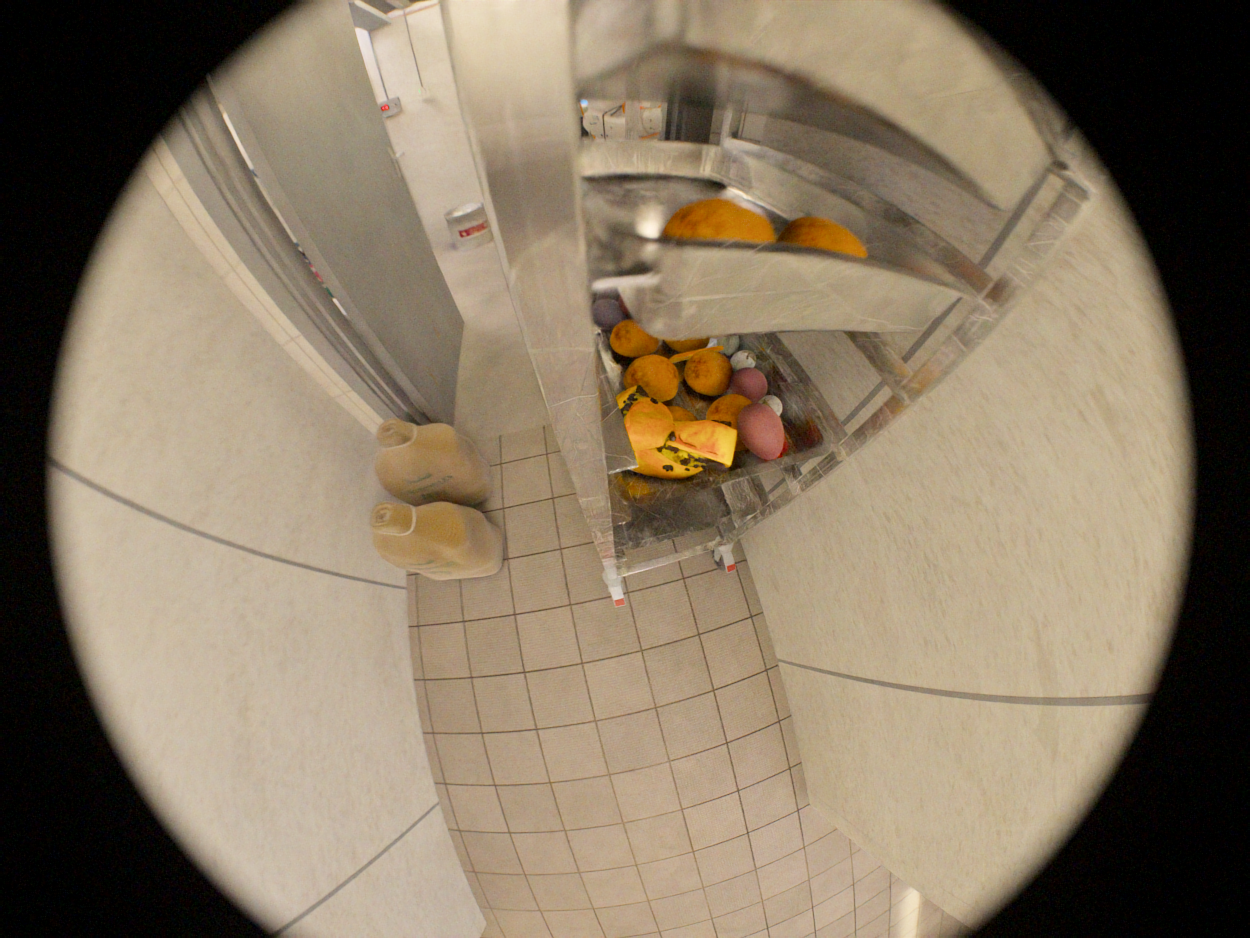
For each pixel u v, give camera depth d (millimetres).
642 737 739
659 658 853
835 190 212
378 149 536
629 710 780
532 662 842
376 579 779
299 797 214
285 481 492
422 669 804
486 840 535
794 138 300
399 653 770
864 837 314
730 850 526
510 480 1125
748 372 403
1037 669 118
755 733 727
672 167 359
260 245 262
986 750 147
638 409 321
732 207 140
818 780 558
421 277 1008
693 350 495
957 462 259
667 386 426
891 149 94
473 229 2027
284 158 204
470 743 705
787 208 269
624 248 90
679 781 666
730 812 600
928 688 287
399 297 825
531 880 467
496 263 1967
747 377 401
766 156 271
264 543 400
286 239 323
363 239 577
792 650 739
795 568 702
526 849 533
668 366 429
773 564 813
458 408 1288
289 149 204
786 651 773
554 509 1074
